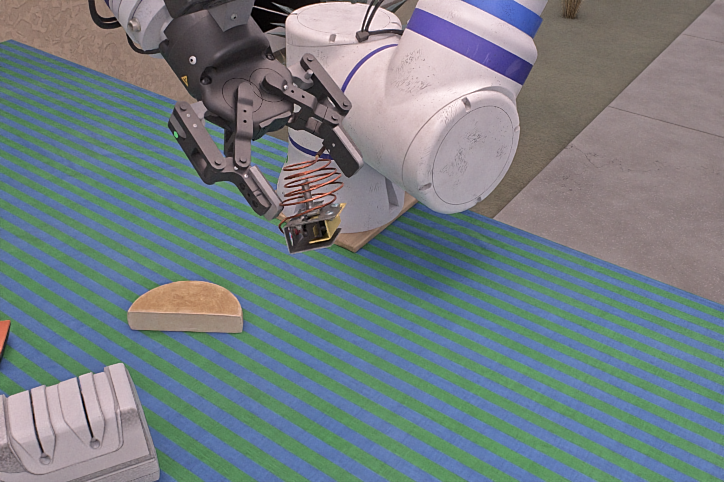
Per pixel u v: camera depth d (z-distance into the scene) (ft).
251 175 1.730
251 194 1.723
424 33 2.683
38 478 2.093
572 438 2.549
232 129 1.804
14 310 3.006
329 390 2.697
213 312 2.892
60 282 3.165
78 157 4.075
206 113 1.773
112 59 7.185
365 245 3.465
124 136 4.299
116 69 7.268
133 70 7.450
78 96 4.735
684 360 2.889
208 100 1.754
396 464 2.434
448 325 3.015
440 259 3.392
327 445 2.490
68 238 3.435
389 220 3.567
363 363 2.818
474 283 3.252
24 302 3.049
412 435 2.537
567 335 2.988
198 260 3.327
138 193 3.783
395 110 2.738
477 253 3.441
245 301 3.100
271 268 3.295
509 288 3.230
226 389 2.685
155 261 3.310
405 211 3.707
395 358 2.846
